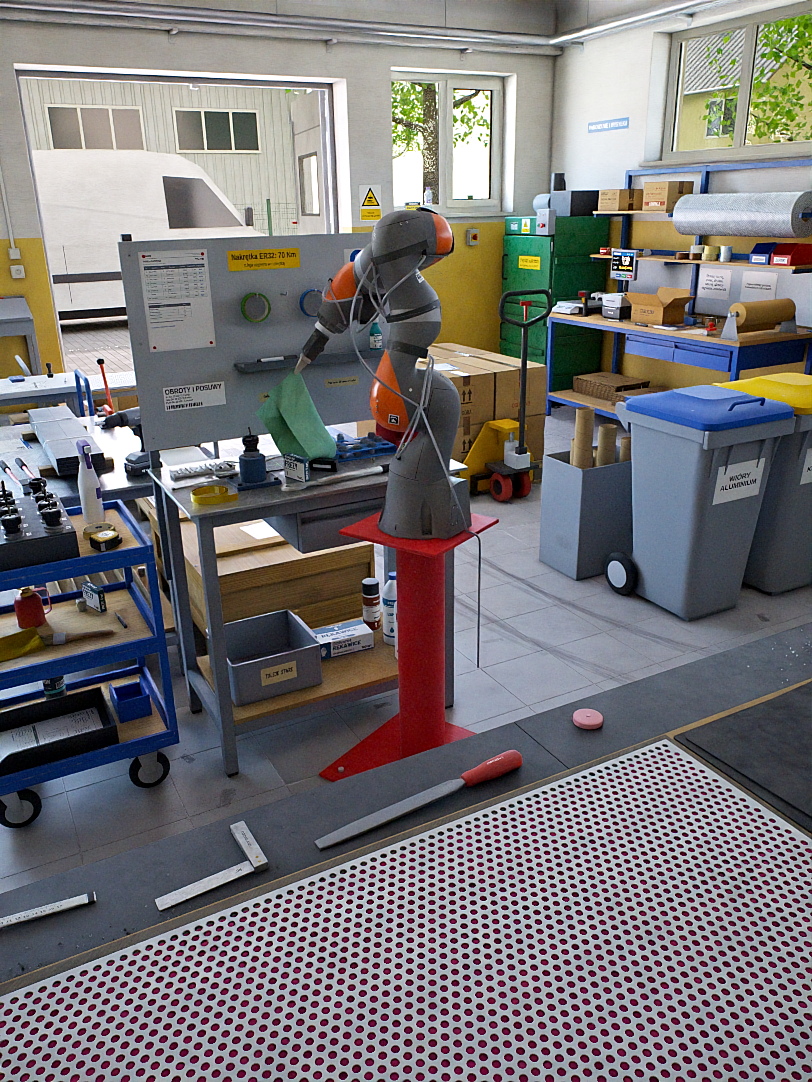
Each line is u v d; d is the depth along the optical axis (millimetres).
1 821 2487
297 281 2823
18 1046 908
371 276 2367
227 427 2868
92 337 12314
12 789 2413
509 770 1346
